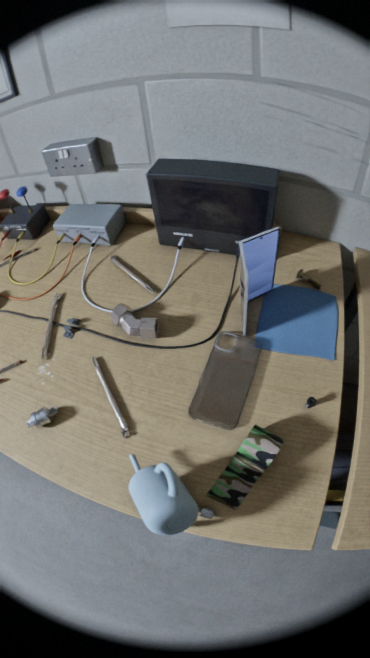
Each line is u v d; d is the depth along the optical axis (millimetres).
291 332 530
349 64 298
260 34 306
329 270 605
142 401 480
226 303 570
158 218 600
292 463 406
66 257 683
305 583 752
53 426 460
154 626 675
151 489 329
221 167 504
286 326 537
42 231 757
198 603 749
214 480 403
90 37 344
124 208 704
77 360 529
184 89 443
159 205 568
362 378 471
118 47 369
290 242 656
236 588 782
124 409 474
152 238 690
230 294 577
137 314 575
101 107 504
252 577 806
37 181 722
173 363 514
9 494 1013
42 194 764
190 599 763
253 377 490
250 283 530
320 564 795
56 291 625
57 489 1045
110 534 940
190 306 576
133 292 605
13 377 515
